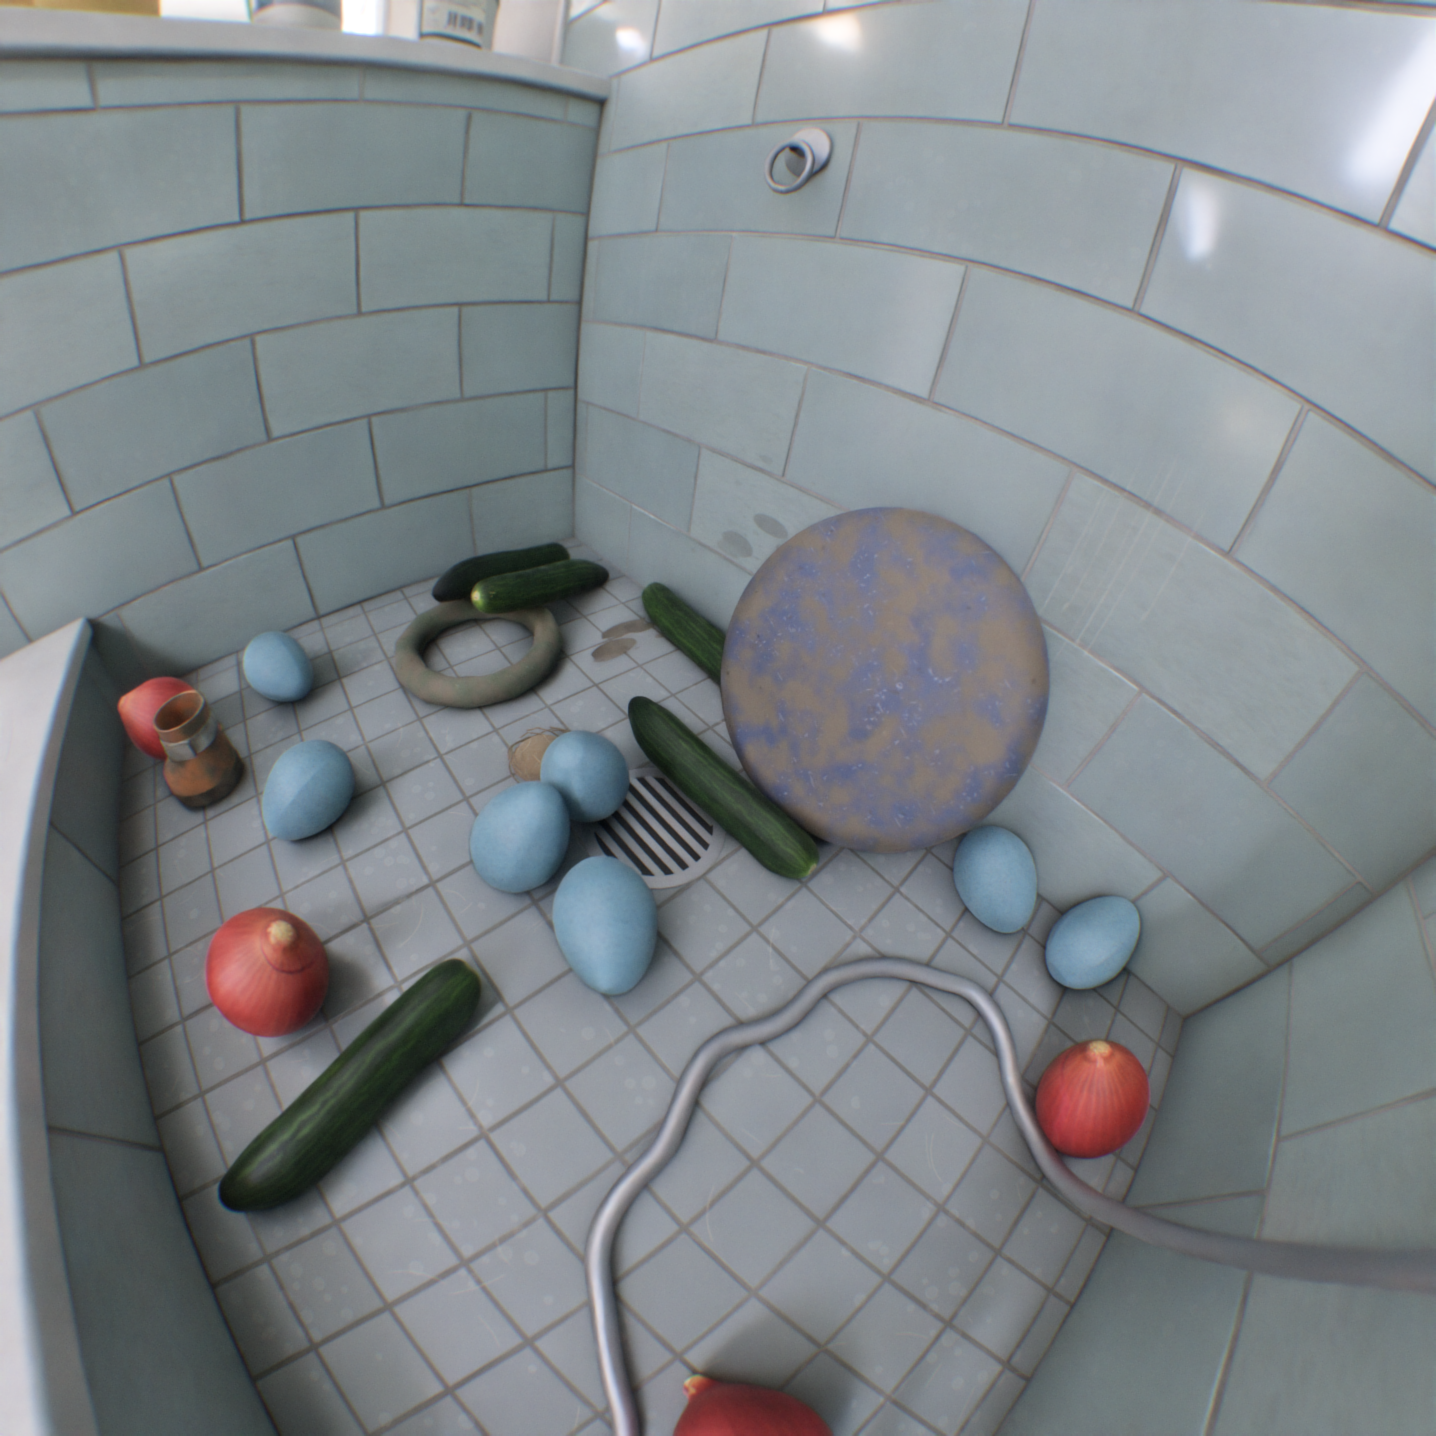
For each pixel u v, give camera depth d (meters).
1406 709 0.126
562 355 0.491
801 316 0.310
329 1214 0.146
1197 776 0.238
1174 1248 0.094
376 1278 0.131
